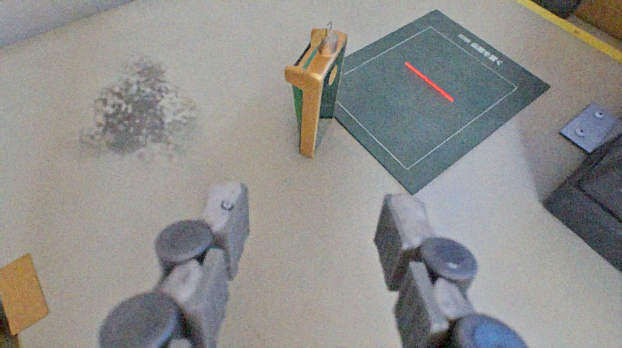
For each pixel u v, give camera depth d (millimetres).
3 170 249
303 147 252
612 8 342
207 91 296
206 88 298
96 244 222
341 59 213
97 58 313
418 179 253
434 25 350
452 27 349
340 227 234
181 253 79
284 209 240
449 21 354
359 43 336
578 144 275
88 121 275
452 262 81
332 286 213
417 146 269
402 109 289
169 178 250
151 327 62
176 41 329
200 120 279
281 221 235
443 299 73
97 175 249
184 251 79
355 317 204
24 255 217
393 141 271
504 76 314
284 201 243
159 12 352
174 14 351
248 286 212
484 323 68
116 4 368
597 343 201
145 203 239
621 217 202
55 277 211
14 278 209
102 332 61
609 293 216
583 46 345
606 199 203
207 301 71
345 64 315
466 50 331
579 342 201
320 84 188
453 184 255
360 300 209
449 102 294
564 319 207
